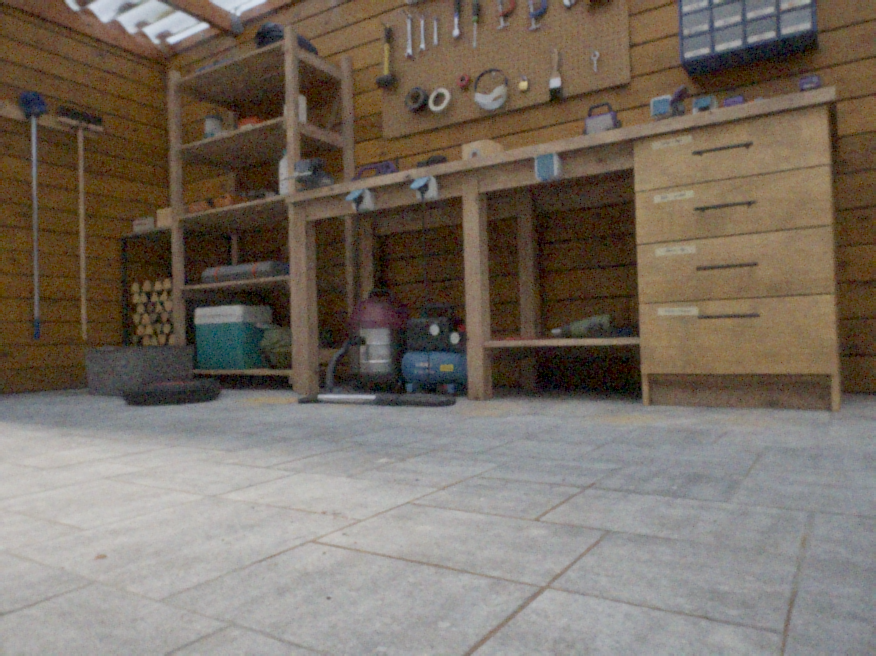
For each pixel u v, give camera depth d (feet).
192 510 3.070
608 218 9.013
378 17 11.170
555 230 9.433
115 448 5.012
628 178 8.667
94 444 5.262
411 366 8.876
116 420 6.933
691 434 4.907
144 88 13.884
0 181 11.451
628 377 8.866
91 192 12.833
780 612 1.786
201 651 1.655
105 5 12.744
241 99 12.623
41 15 12.070
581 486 3.331
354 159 11.423
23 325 11.692
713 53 7.812
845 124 7.520
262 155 12.221
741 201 6.215
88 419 7.118
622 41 8.833
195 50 13.788
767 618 1.751
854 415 5.693
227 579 2.158
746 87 8.080
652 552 2.301
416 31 10.651
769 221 6.205
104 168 13.073
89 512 3.086
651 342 6.798
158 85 14.174
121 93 13.436
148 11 12.992
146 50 13.878
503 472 3.730
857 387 7.456
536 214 9.470
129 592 2.070
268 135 11.054
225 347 11.292
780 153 6.155
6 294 11.472
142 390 8.477
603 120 8.432
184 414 7.349
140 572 2.247
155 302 13.032
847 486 3.169
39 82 12.068
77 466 4.297
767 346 6.214
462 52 10.183
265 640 1.706
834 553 2.239
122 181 13.393
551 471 3.719
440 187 8.290
